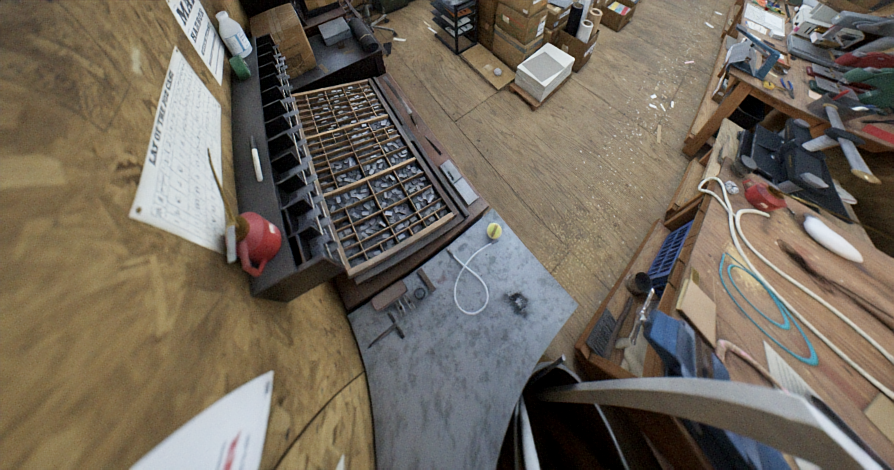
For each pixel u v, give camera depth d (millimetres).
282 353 323
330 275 450
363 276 632
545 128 2069
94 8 284
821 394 490
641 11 3336
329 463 339
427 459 428
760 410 308
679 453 527
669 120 1969
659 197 1477
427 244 767
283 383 304
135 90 319
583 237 1372
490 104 2311
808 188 764
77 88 225
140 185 251
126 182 236
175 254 251
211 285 275
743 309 548
